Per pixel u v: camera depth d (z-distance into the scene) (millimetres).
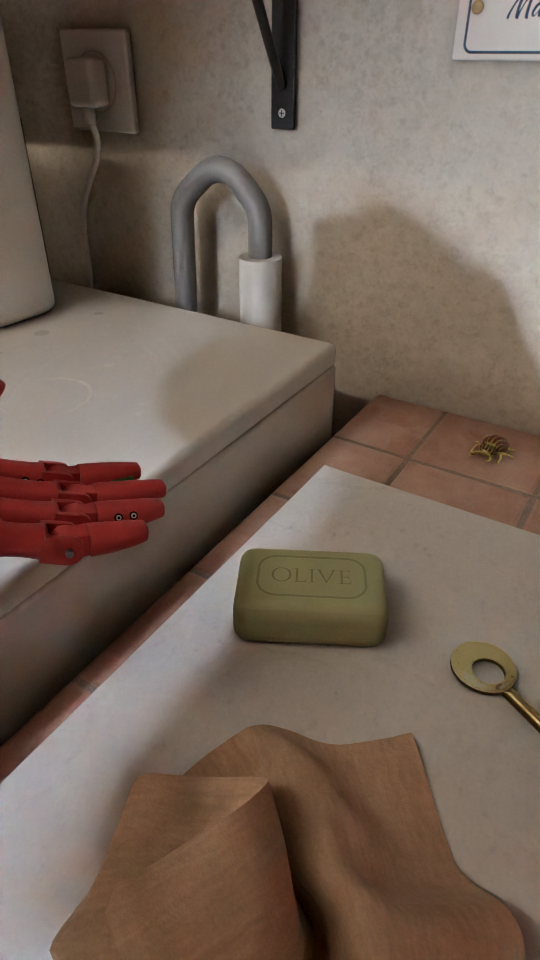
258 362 503
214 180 556
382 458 516
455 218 504
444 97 467
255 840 207
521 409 550
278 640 346
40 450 391
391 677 334
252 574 355
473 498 470
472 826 270
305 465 507
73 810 275
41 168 712
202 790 244
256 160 570
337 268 578
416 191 510
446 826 270
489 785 285
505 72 440
